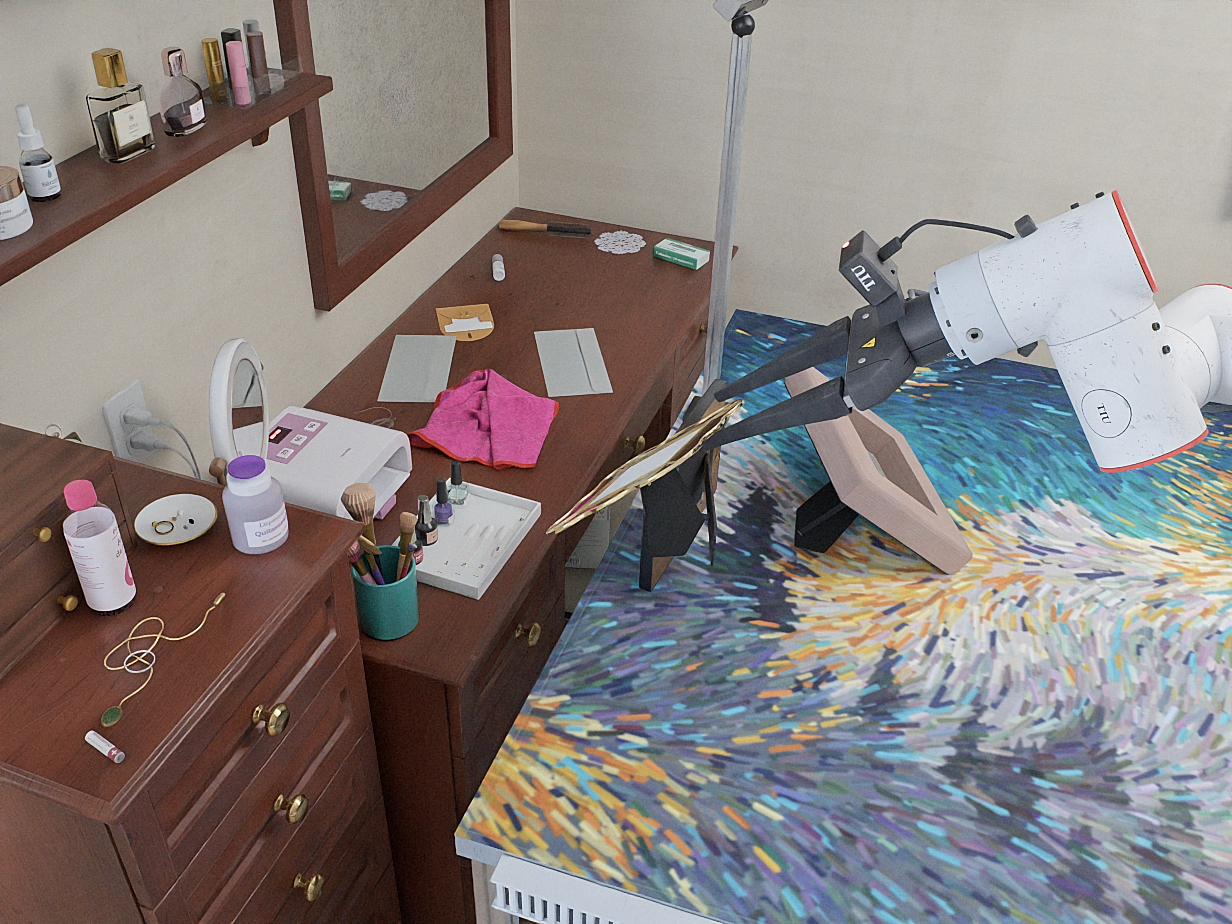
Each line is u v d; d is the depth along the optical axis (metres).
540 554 1.636
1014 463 1.581
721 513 1.478
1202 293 0.896
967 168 2.230
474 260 2.358
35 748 1.031
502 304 2.212
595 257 2.382
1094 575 1.398
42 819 1.068
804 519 1.427
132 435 1.524
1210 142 2.052
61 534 1.136
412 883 1.786
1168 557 1.428
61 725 1.054
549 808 1.107
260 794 1.250
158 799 1.066
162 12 1.406
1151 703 1.231
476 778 1.626
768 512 1.482
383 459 1.675
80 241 1.365
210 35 1.500
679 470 1.325
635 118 2.410
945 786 1.138
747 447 1.596
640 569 1.338
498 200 2.506
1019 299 0.821
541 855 1.064
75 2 1.272
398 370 2.009
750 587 1.366
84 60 1.305
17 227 1.143
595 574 1.378
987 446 1.612
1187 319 0.857
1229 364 0.845
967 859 1.070
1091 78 2.063
